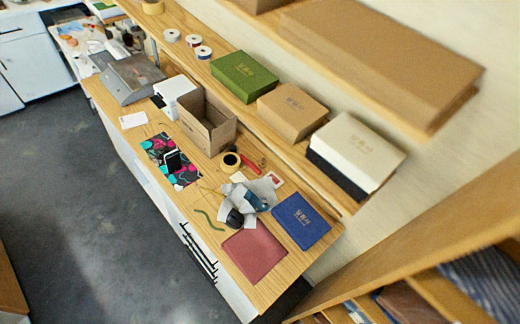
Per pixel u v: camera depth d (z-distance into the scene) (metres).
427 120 0.514
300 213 1.267
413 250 0.666
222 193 1.352
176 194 1.322
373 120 0.907
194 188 1.352
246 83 1.028
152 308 1.790
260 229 1.239
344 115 0.892
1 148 2.369
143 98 1.680
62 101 2.764
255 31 1.120
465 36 0.617
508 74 0.593
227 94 1.069
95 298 1.788
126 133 1.506
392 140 0.890
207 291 1.885
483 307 0.611
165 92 1.501
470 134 0.708
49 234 1.993
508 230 0.410
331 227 1.243
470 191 0.680
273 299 1.096
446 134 0.753
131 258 1.958
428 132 0.531
